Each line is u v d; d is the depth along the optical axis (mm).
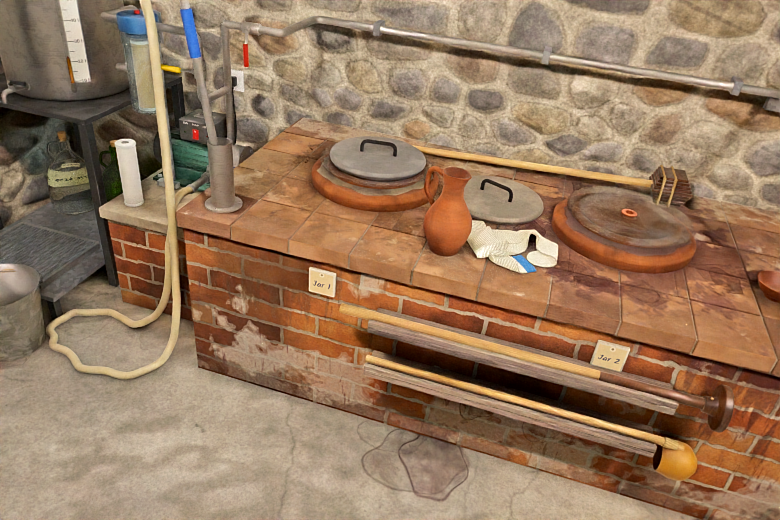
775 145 2024
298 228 1743
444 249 1650
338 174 1909
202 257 1829
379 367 1720
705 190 2164
